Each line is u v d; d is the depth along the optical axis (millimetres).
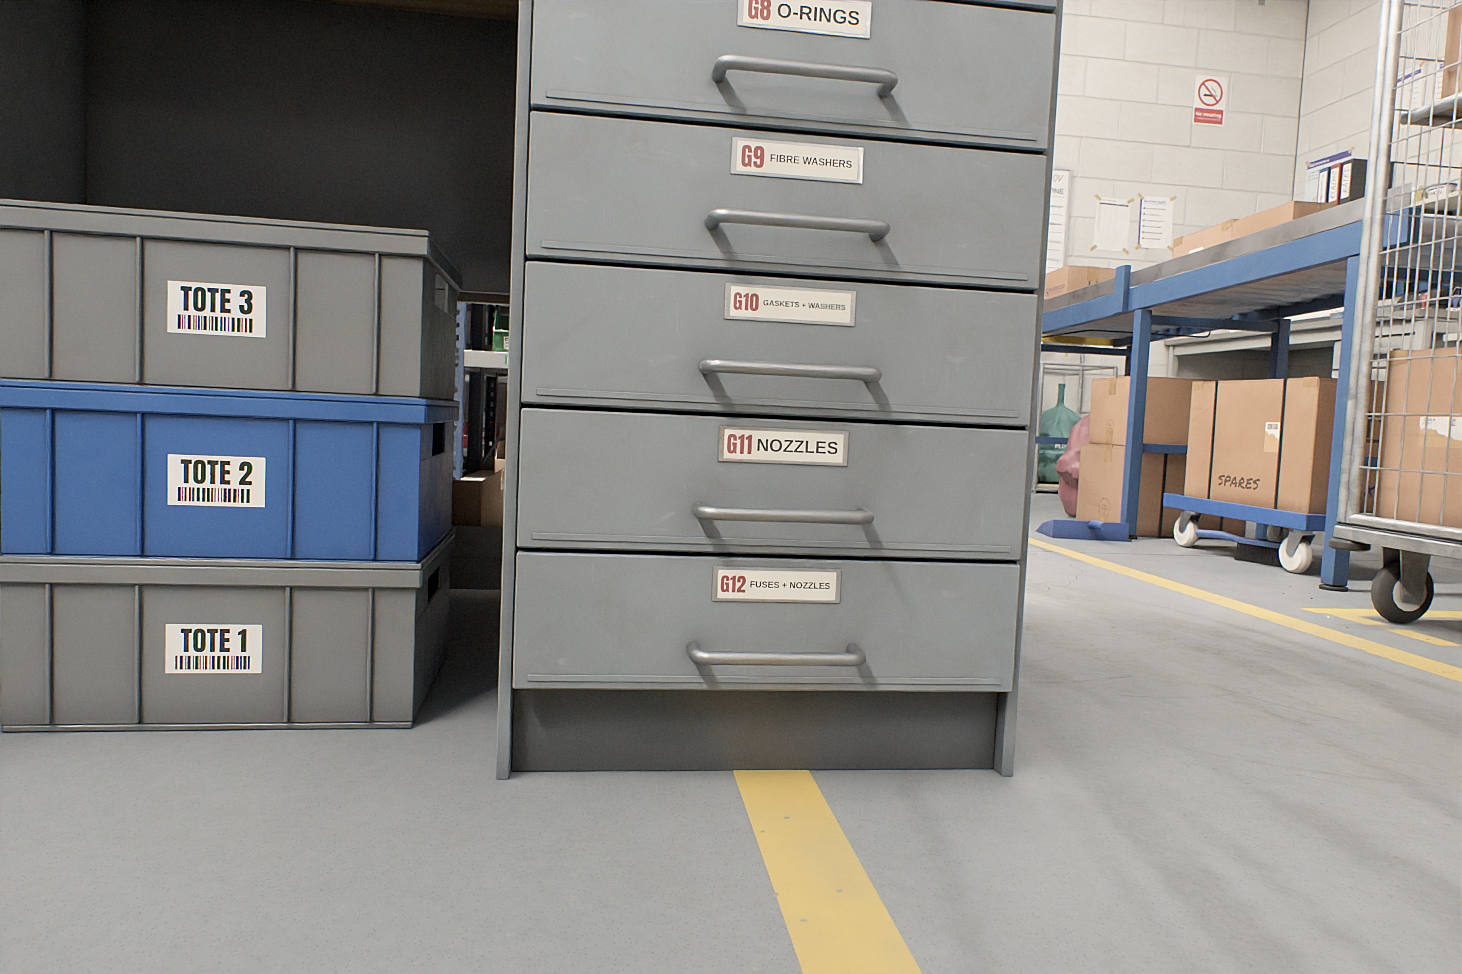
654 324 858
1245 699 1276
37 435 933
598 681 872
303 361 968
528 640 862
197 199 1287
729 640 887
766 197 863
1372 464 2242
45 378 931
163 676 968
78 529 945
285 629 980
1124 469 3162
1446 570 2718
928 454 900
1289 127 5704
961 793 905
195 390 949
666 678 880
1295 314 3113
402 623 1003
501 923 641
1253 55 5642
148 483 953
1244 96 5653
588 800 849
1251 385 2682
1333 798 935
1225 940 662
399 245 970
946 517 907
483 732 1012
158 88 1272
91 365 937
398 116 1314
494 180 1337
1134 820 860
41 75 1161
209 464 961
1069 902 705
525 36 843
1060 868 759
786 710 938
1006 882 732
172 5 1267
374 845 745
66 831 745
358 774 884
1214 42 5605
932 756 962
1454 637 1759
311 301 966
